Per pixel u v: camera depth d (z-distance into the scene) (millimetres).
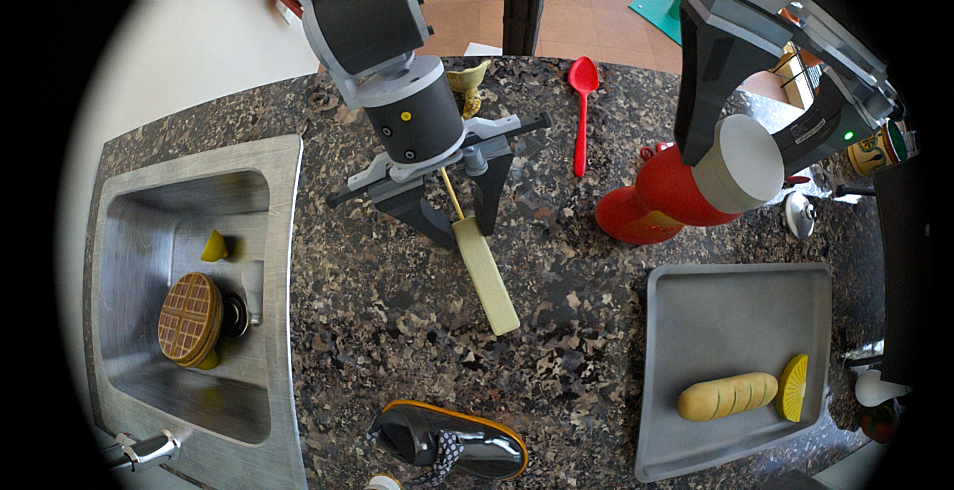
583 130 312
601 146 319
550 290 304
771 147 132
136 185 317
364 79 329
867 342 292
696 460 269
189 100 566
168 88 486
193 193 368
